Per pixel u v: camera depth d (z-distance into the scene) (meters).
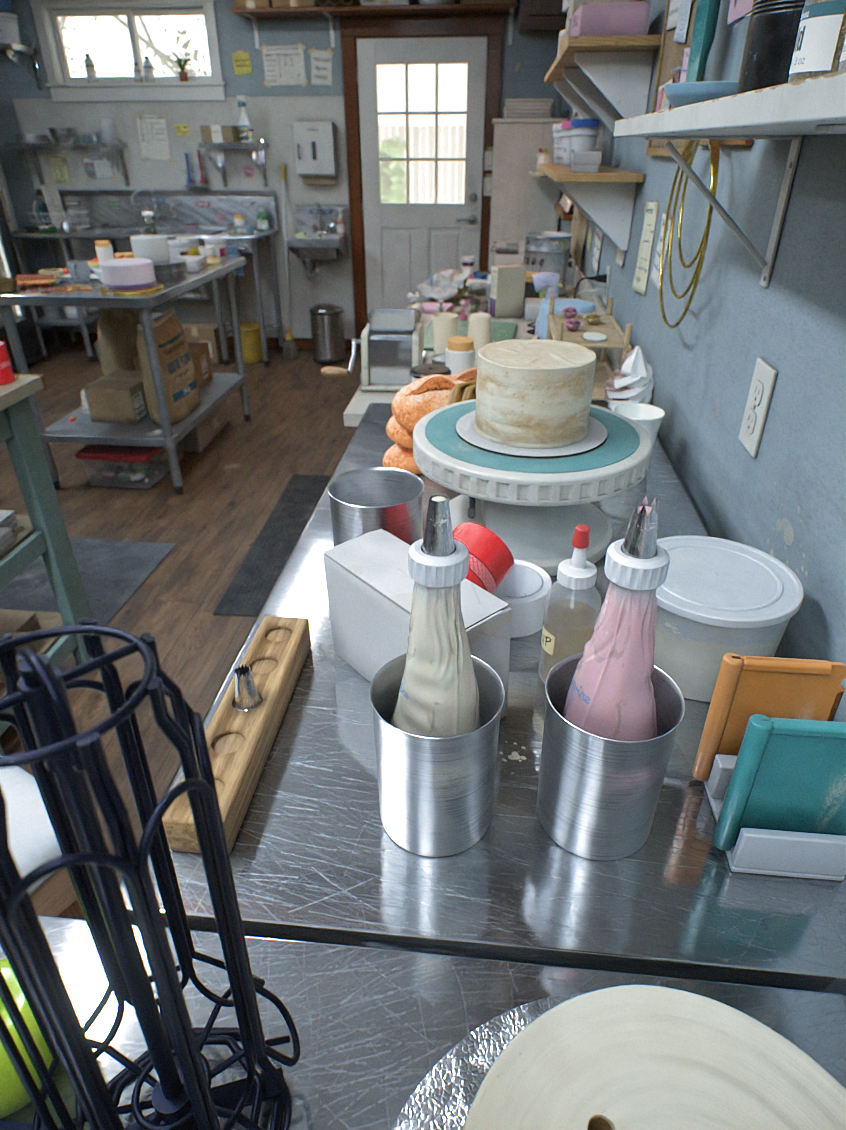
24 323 5.072
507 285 2.514
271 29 4.652
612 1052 0.347
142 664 2.241
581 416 0.896
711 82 0.791
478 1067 0.429
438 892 0.543
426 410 1.151
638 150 1.876
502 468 0.846
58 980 0.259
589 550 0.949
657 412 1.243
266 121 4.919
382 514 0.790
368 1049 0.449
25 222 5.423
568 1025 0.358
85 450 3.368
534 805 0.615
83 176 5.215
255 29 4.651
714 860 0.567
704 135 0.828
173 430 3.278
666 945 0.507
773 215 0.922
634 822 0.547
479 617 0.624
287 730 0.694
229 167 5.087
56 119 5.043
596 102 2.147
